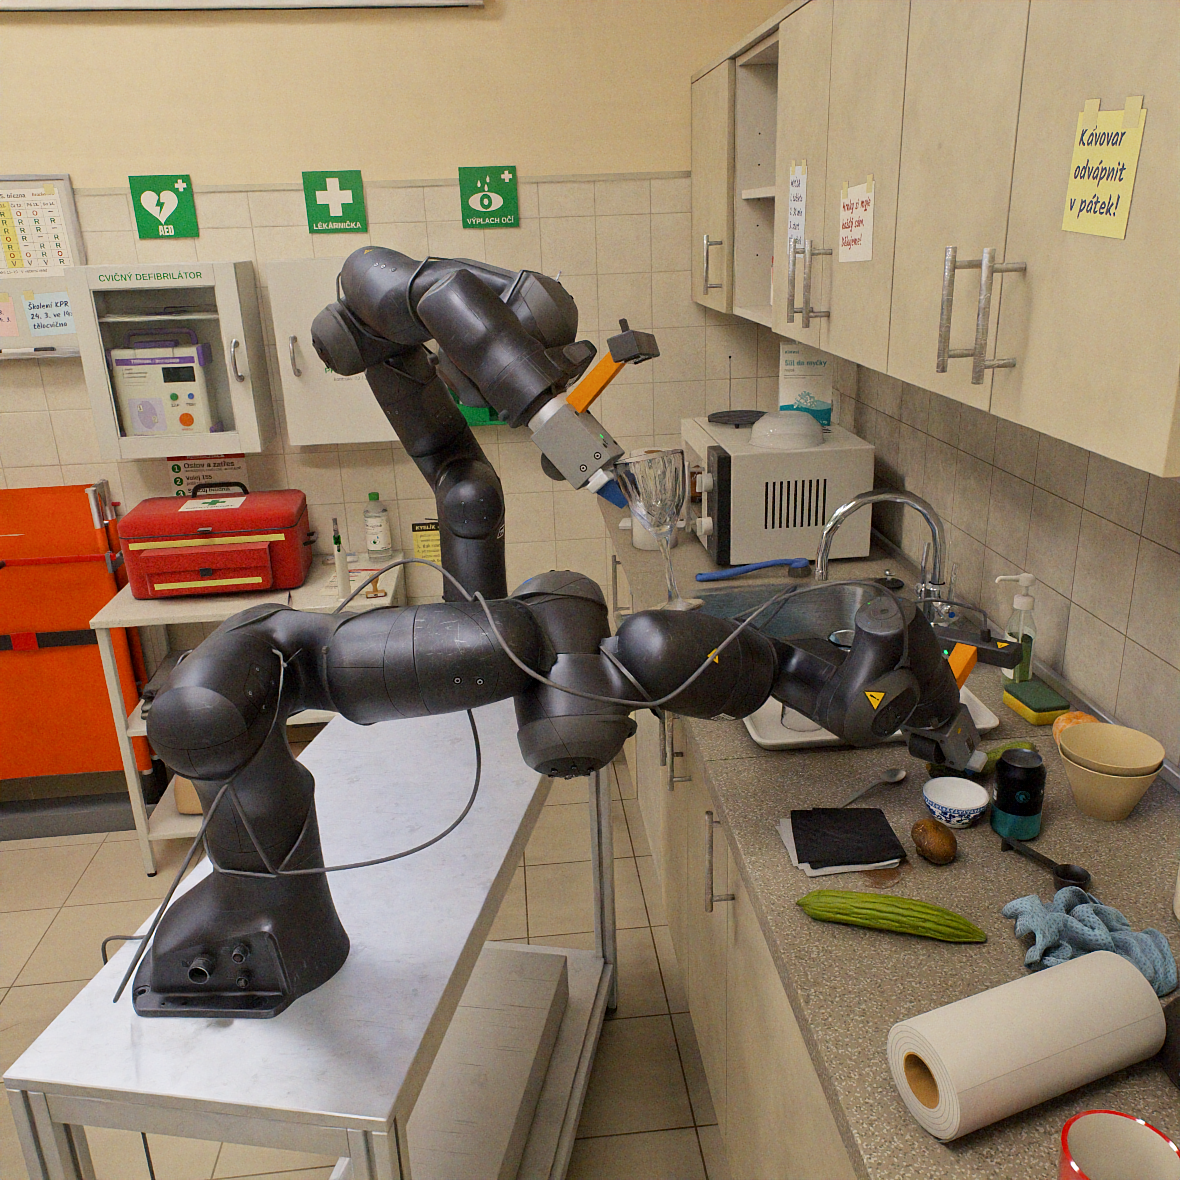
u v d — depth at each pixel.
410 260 1.393
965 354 1.186
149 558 2.605
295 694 1.056
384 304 1.371
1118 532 1.506
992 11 1.108
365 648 0.988
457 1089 1.789
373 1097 0.973
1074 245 0.978
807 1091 1.206
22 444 2.867
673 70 2.712
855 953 1.107
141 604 2.686
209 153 2.675
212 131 2.660
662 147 2.770
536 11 2.639
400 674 0.981
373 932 1.198
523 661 0.994
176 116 2.641
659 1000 2.328
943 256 1.260
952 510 2.059
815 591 2.191
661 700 1.037
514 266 2.833
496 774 1.530
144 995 1.102
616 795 3.158
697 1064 2.151
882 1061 0.967
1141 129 0.868
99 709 2.991
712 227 2.561
